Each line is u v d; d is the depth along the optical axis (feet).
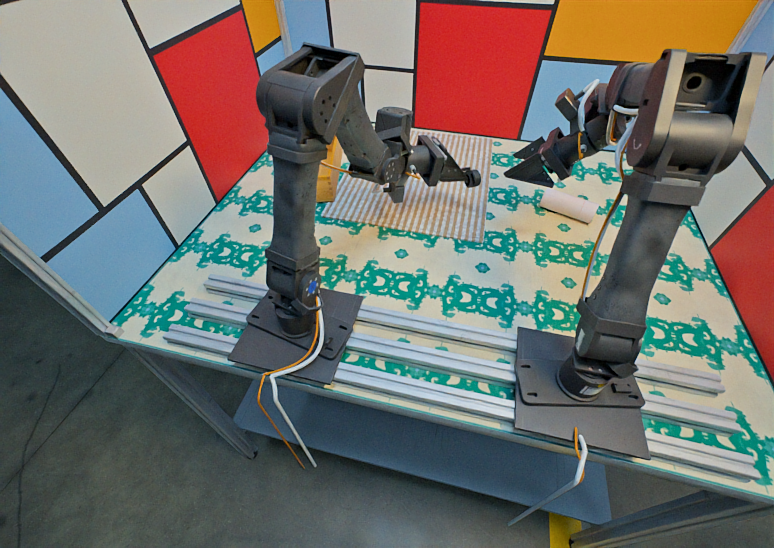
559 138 2.484
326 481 4.232
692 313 2.419
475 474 3.610
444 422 2.001
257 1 3.180
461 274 2.635
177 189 2.674
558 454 3.737
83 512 4.038
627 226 1.493
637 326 1.565
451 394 1.950
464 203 3.152
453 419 1.953
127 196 2.294
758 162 2.503
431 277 2.614
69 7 1.834
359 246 2.817
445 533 3.916
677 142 1.300
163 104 2.433
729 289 2.526
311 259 1.853
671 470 1.801
